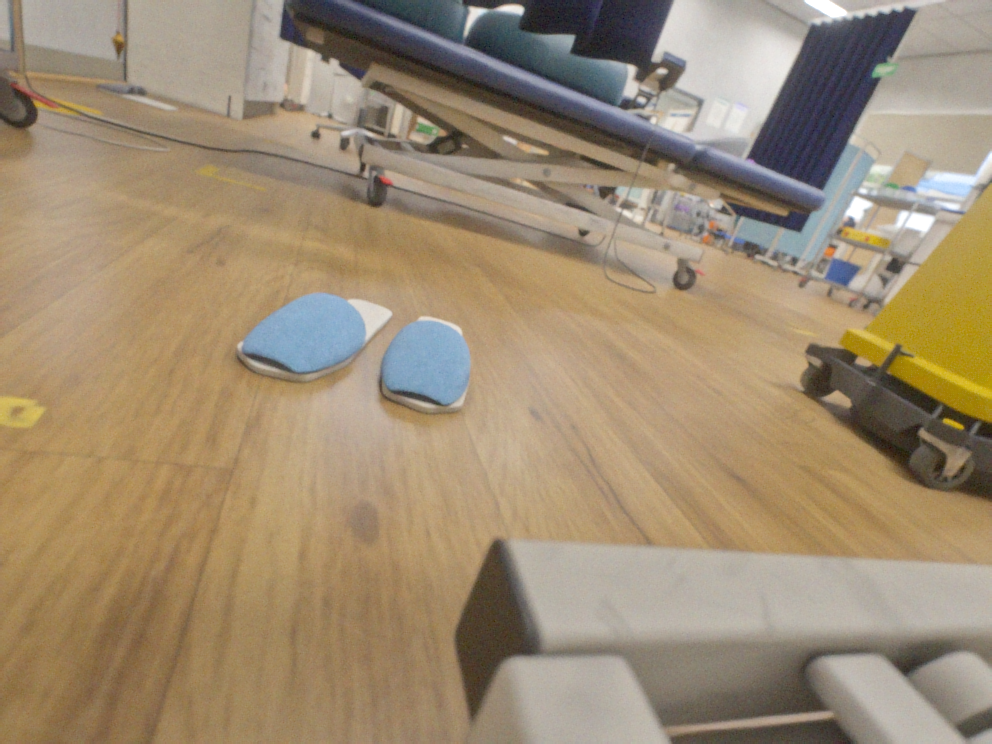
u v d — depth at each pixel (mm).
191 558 277
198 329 512
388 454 418
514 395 600
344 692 238
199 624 246
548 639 139
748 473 600
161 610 247
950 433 704
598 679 137
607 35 866
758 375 1063
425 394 494
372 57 1538
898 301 917
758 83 8612
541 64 1476
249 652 241
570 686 133
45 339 418
